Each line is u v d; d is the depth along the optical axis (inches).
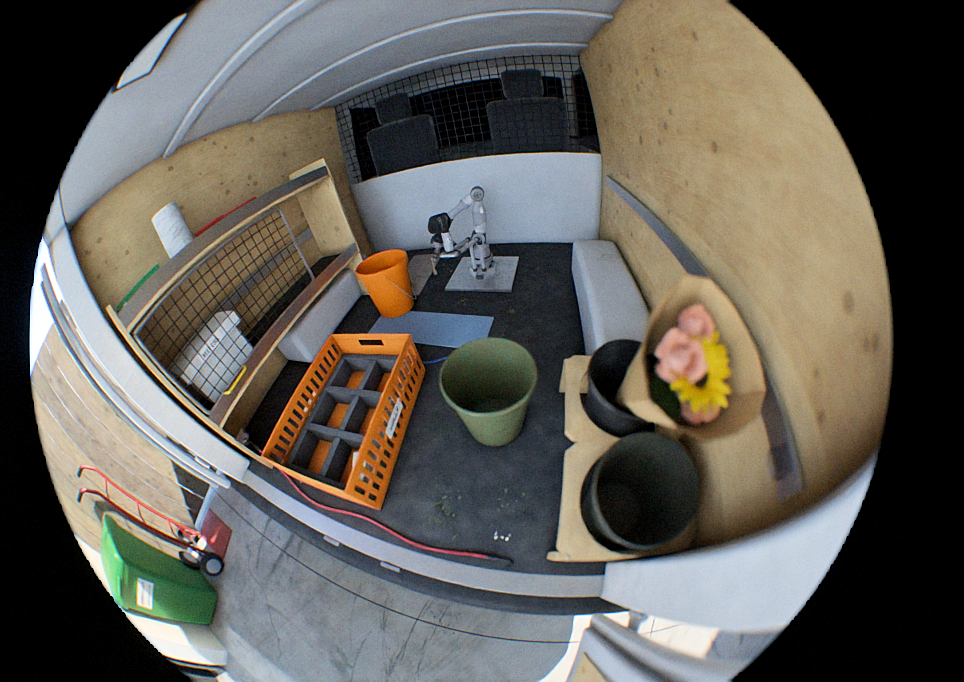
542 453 27.90
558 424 30.02
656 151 19.77
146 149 8.27
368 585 33.55
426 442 31.64
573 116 67.58
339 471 28.61
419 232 69.64
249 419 38.46
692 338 11.73
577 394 25.11
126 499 17.18
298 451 29.03
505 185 55.39
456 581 19.32
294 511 26.12
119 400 12.04
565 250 59.27
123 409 12.49
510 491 25.53
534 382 23.12
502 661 20.55
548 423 30.42
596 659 6.87
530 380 25.90
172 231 17.05
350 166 62.88
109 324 10.79
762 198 6.90
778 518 4.32
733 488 9.89
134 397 14.10
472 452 29.69
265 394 42.72
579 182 50.15
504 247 64.92
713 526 10.44
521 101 40.08
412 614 29.18
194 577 22.29
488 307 48.38
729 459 11.41
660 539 11.86
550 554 18.04
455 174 55.81
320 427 31.06
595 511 14.57
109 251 9.83
